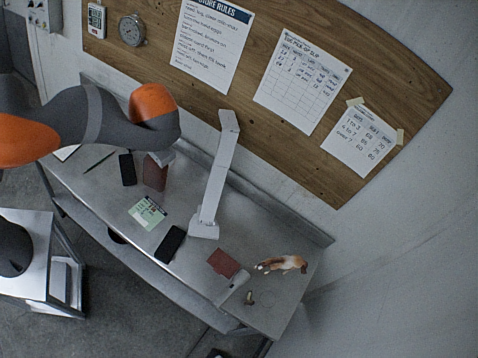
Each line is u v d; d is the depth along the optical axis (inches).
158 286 58.14
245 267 40.23
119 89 47.85
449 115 20.40
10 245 31.49
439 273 23.65
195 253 39.83
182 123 44.80
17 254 33.24
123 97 48.78
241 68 31.61
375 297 34.50
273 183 42.39
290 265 36.83
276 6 24.00
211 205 39.74
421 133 23.84
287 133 34.30
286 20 24.55
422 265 28.09
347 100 26.65
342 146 30.70
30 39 53.46
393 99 23.36
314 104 29.38
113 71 45.36
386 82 22.74
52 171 41.26
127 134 24.73
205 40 31.34
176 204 43.36
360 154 29.86
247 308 36.89
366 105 25.74
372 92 24.40
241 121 37.20
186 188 45.24
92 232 61.02
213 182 38.21
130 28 34.71
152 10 31.88
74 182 41.26
